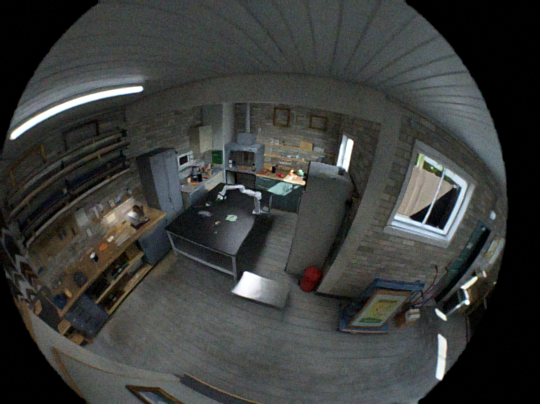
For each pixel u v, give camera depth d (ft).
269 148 13.578
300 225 6.874
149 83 3.159
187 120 10.645
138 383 1.152
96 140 4.370
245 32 1.242
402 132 2.874
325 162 12.343
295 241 7.404
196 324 5.988
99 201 5.889
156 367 3.657
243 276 7.846
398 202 3.800
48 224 2.732
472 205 1.866
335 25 0.739
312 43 1.358
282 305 6.480
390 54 0.797
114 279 5.644
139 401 0.589
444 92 0.611
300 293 7.623
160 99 4.890
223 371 4.177
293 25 0.971
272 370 4.275
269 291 7.131
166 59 1.824
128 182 7.538
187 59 2.076
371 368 3.236
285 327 6.059
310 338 5.452
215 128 12.169
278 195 13.341
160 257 8.648
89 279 4.055
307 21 0.820
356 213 4.685
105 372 0.706
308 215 6.493
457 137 1.593
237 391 3.382
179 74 3.038
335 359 4.292
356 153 5.611
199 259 8.533
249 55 2.172
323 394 2.861
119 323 4.893
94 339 3.368
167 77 3.057
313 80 3.140
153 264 8.117
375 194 4.121
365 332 4.696
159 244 8.456
